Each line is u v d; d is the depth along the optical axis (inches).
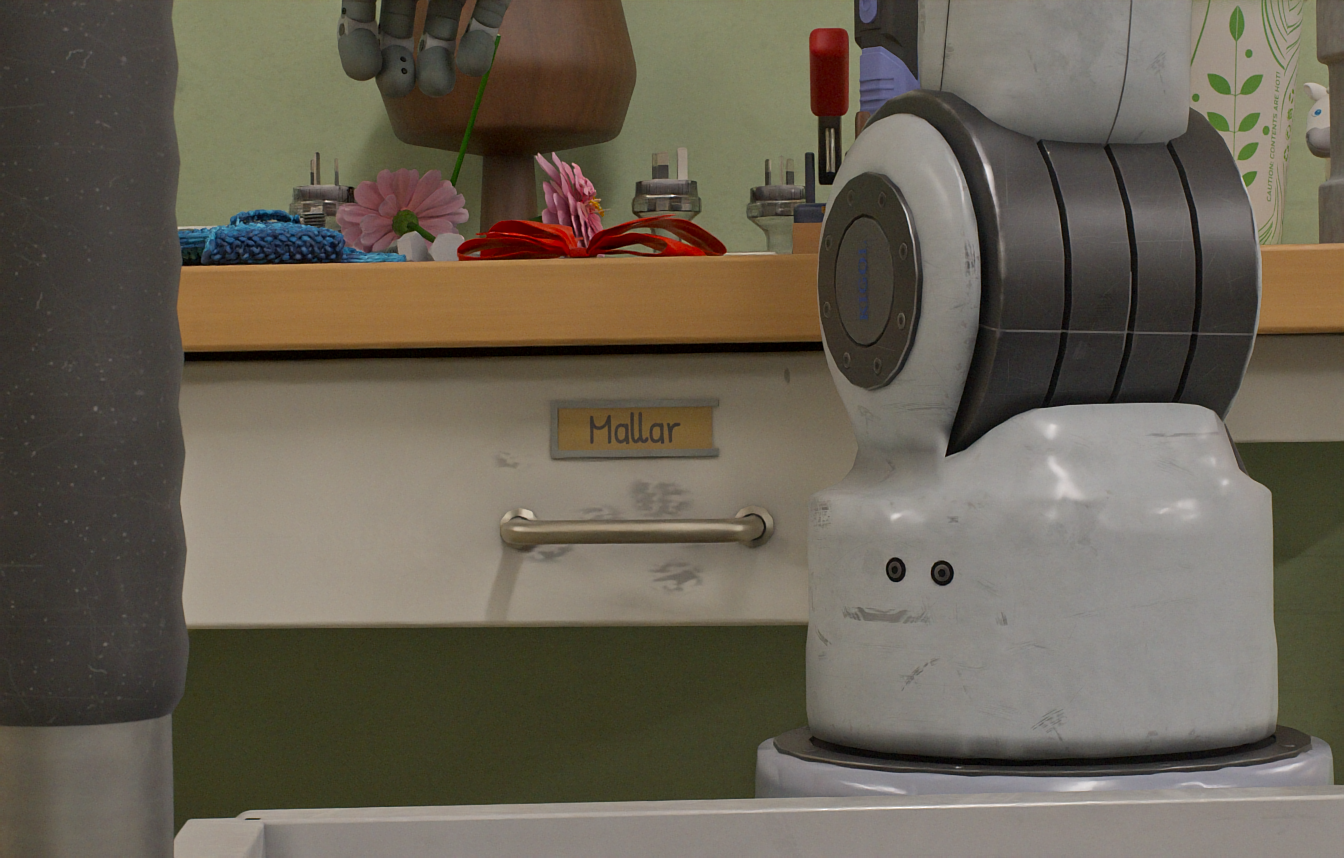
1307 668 79.14
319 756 82.13
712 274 50.82
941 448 40.96
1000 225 39.90
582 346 54.48
